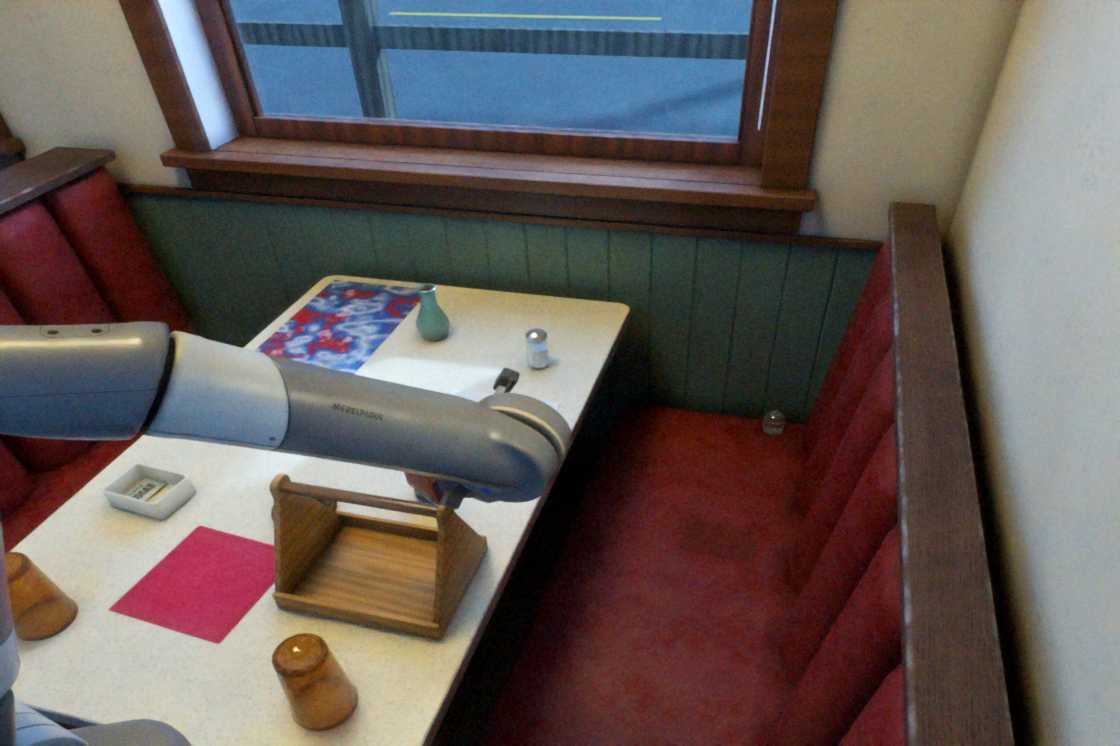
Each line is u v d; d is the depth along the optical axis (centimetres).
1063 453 74.6
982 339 111.9
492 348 162.0
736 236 161.1
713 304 174.6
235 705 98.3
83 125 184.5
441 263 185.5
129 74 172.2
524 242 175.9
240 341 221.1
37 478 175.8
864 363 130.8
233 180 183.0
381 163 169.9
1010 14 125.1
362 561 115.7
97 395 48.0
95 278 185.5
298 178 178.1
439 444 60.4
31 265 166.7
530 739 122.8
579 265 176.4
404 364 158.3
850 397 135.6
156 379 49.1
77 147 189.3
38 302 169.8
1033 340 89.3
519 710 127.0
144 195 193.9
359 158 172.8
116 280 187.8
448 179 164.5
